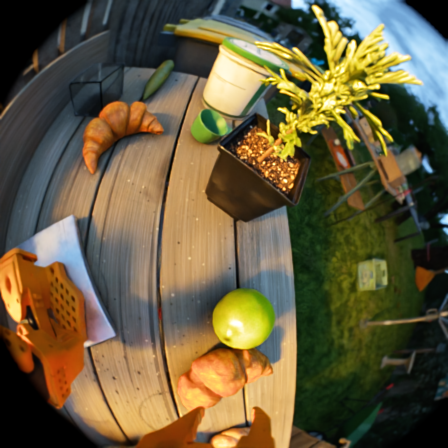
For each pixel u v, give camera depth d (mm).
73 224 124
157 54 716
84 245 140
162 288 171
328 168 2098
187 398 98
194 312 178
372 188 2854
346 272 1605
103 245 151
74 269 111
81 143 160
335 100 89
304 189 1672
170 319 162
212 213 231
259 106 387
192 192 227
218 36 309
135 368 116
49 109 97
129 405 81
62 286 90
